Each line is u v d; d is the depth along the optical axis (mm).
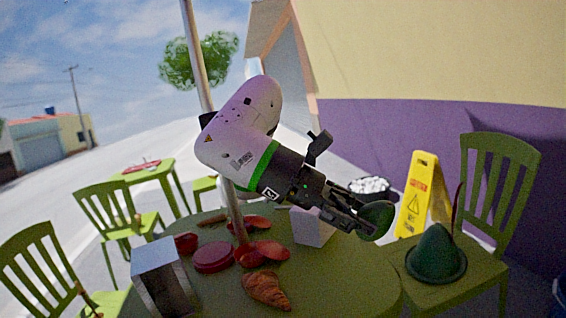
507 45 926
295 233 695
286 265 612
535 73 818
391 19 1790
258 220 810
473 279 665
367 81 2465
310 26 3621
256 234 792
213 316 476
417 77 1708
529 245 974
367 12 2083
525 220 1002
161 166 2234
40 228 827
